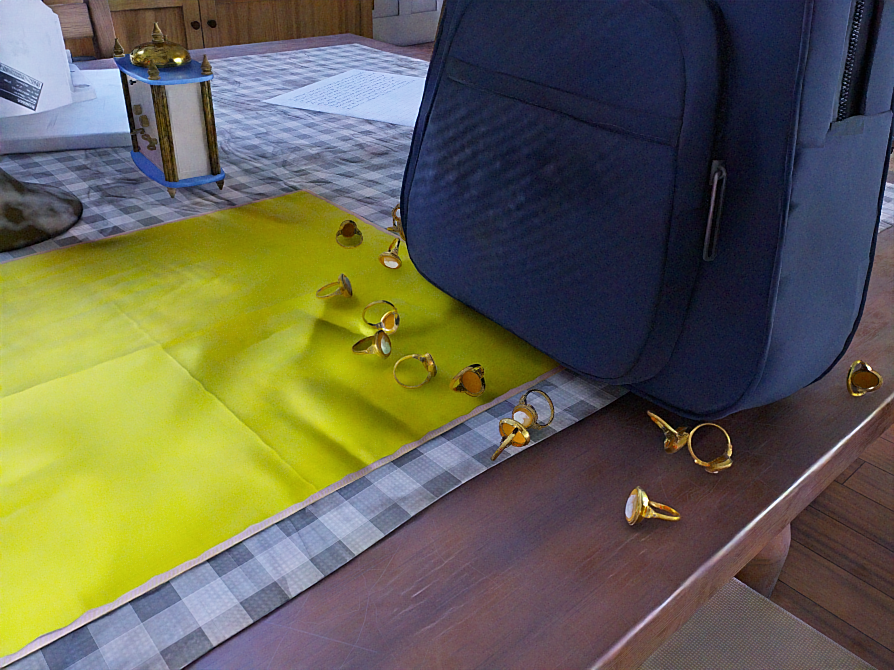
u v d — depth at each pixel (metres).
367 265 0.519
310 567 0.291
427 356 0.393
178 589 0.280
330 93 0.929
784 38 0.296
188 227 0.564
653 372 0.365
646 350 0.348
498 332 0.447
